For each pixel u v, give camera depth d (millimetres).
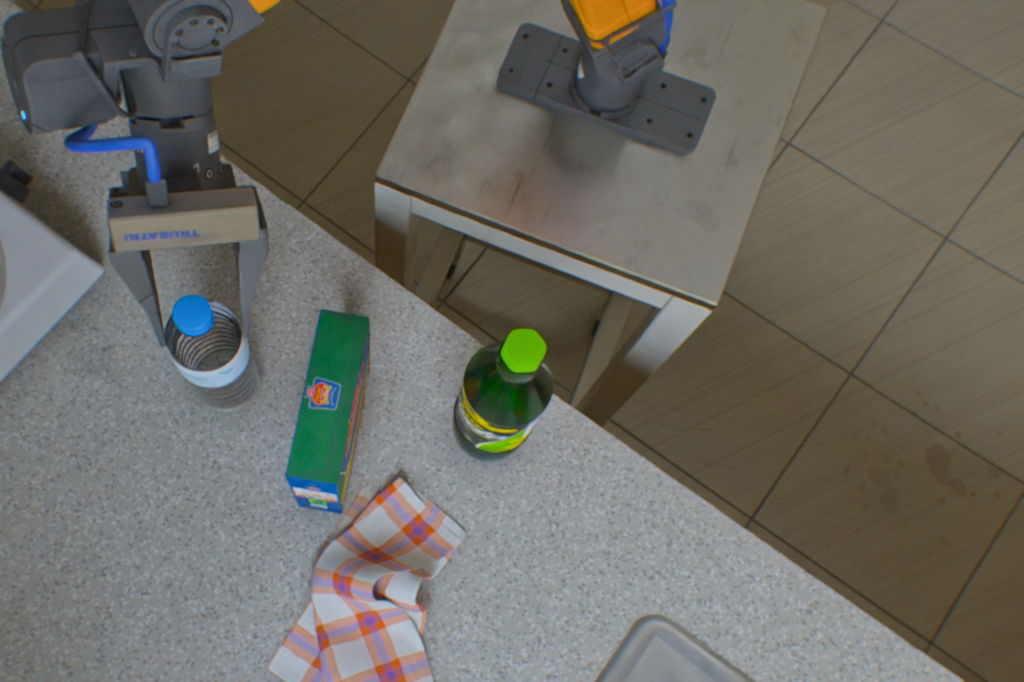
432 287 1618
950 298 1859
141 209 605
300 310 863
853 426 1786
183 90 641
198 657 780
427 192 928
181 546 803
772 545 1723
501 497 821
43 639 781
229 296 865
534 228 920
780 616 801
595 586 803
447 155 939
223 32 586
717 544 816
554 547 811
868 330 1838
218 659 780
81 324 854
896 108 1968
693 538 816
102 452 823
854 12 2026
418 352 855
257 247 683
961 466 1771
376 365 851
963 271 1875
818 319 1842
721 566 811
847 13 2025
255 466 823
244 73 1956
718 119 956
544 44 963
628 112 944
